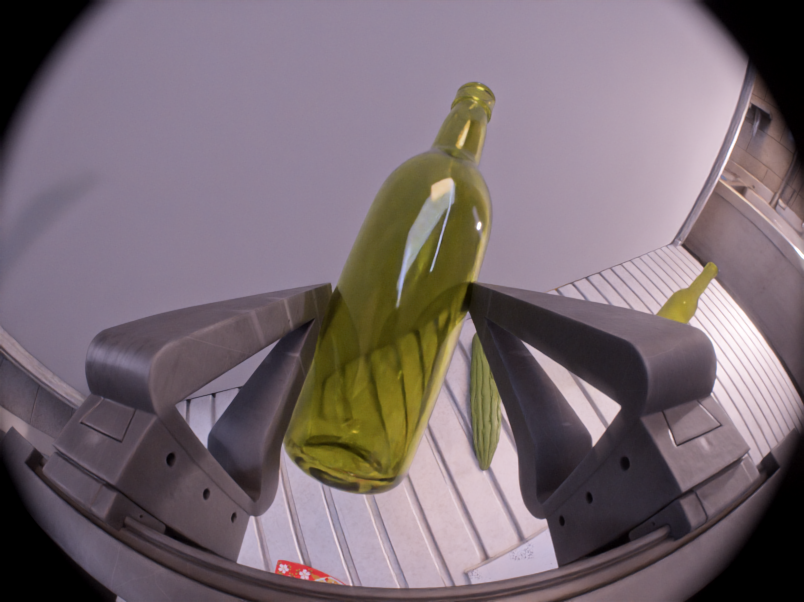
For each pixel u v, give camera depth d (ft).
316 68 0.462
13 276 0.365
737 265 1.831
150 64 0.310
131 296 0.643
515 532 0.783
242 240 0.690
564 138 0.784
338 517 0.819
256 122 0.500
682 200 1.431
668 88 0.691
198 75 0.376
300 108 0.514
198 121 0.443
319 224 0.747
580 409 1.050
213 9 0.292
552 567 0.616
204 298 0.765
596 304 0.176
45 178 0.310
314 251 0.804
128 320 0.689
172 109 0.398
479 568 0.653
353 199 0.729
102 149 0.366
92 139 0.338
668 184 1.209
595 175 0.960
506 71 0.574
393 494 0.879
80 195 0.395
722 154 1.177
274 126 0.522
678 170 1.144
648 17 0.444
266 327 0.198
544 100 0.662
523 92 0.630
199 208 0.579
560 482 0.174
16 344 0.463
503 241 1.064
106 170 0.401
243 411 0.209
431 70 0.535
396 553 0.735
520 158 0.799
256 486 0.179
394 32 0.448
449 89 0.582
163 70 0.333
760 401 0.838
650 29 0.482
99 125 0.329
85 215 0.431
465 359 1.291
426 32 0.463
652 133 0.869
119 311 0.652
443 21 0.449
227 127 0.480
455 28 0.467
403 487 0.895
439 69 0.537
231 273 0.746
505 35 0.496
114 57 0.255
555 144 0.794
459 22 0.456
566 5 0.436
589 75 0.618
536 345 0.186
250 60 0.400
